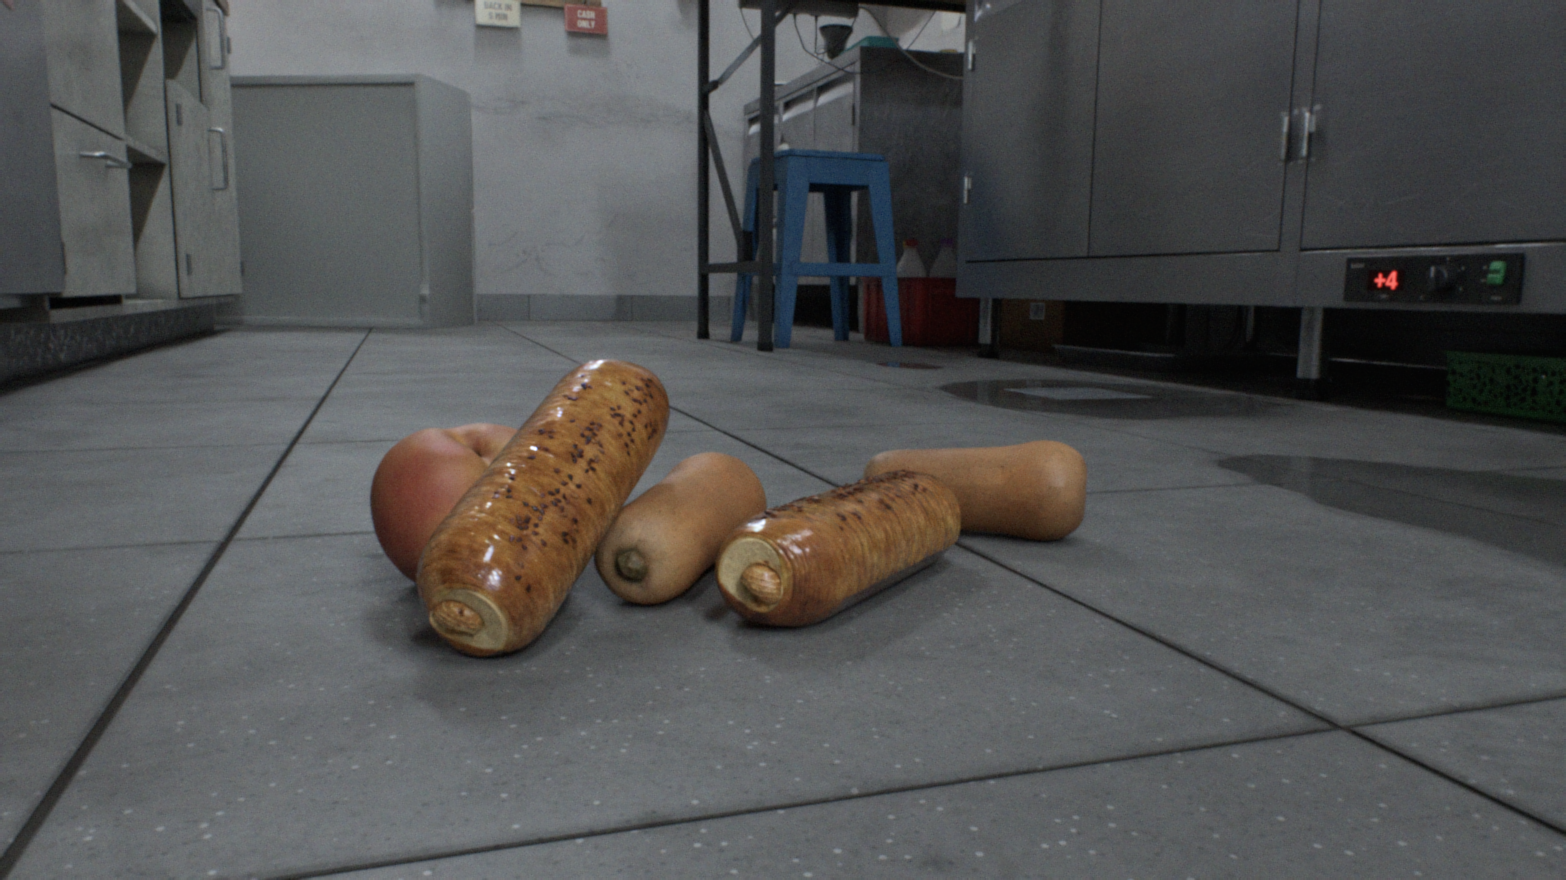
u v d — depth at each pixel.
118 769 0.337
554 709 0.388
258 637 0.462
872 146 3.353
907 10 4.406
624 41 4.272
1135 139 1.784
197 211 2.551
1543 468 0.955
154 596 0.520
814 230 3.716
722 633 0.474
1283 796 0.328
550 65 4.199
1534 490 0.843
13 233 1.319
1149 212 1.756
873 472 0.665
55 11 1.546
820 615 0.475
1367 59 1.354
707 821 0.308
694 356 2.286
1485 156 1.212
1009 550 0.630
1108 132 1.851
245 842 0.294
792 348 2.619
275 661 0.433
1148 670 0.436
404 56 4.036
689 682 0.416
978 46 2.254
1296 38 1.460
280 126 3.463
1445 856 0.295
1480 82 1.215
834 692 0.407
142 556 0.594
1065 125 1.969
